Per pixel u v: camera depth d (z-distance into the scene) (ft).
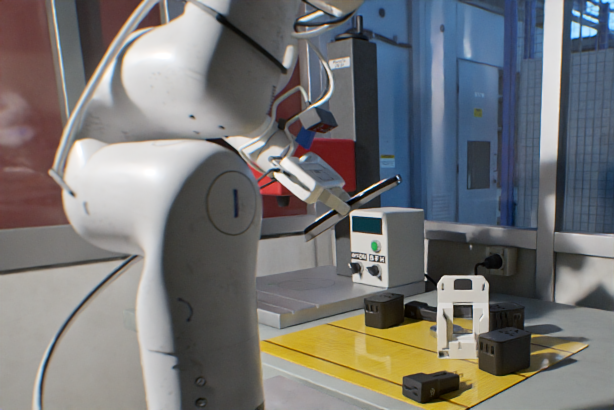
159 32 1.536
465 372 2.852
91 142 1.581
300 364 2.992
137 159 1.437
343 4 1.926
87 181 1.511
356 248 4.461
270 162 2.839
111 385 4.534
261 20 1.523
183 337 1.467
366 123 4.511
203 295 1.458
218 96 1.474
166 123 1.603
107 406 4.534
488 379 2.758
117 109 1.614
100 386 4.473
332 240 6.148
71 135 1.581
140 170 1.409
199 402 1.512
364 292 4.208
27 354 4.068
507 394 2.598
